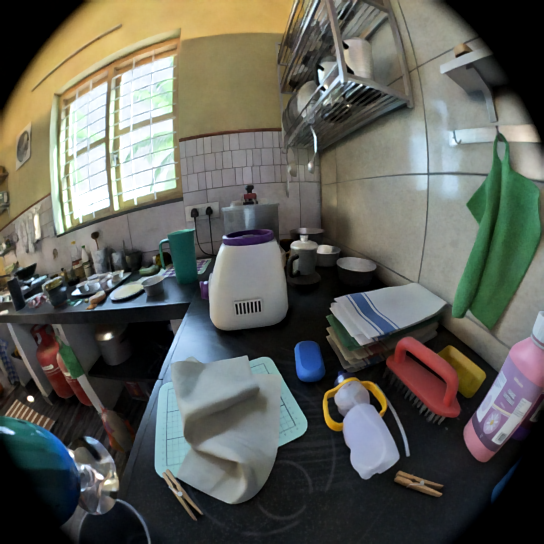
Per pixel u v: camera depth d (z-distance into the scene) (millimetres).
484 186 201
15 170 637
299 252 638
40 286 1001
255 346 418
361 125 596
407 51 263
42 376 771
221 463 191
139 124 990
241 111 953
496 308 198
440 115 265
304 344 371
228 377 320
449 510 67
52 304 592
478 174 216
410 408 220
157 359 879
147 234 1102
